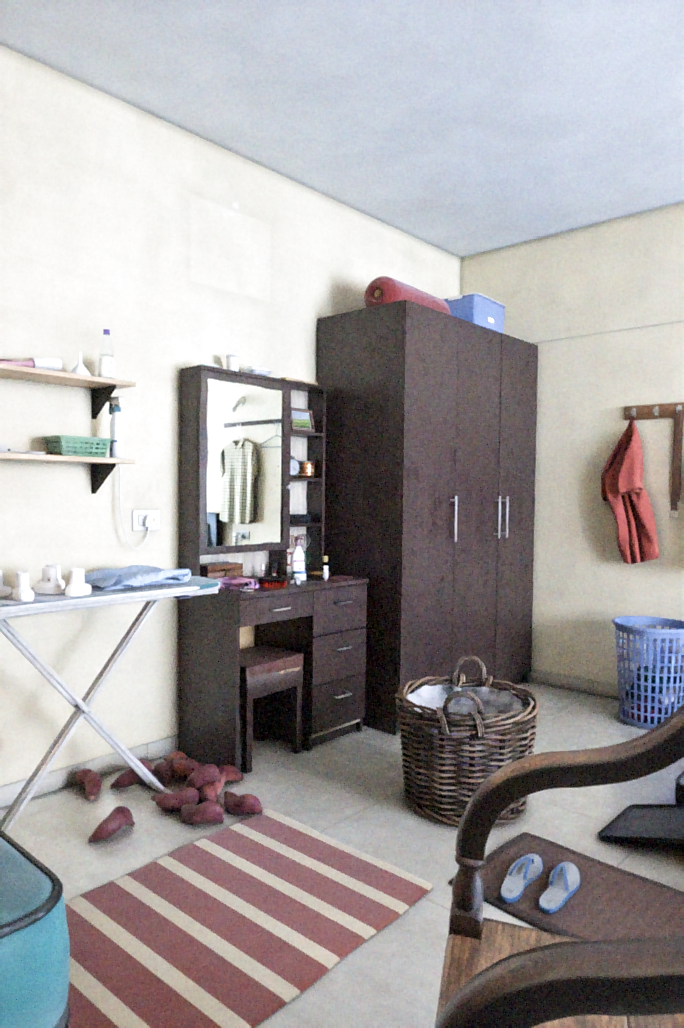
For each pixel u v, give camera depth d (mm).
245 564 3378
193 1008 1581
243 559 3368
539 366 4352
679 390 3803
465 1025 692
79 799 2658
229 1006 1588
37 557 2659
